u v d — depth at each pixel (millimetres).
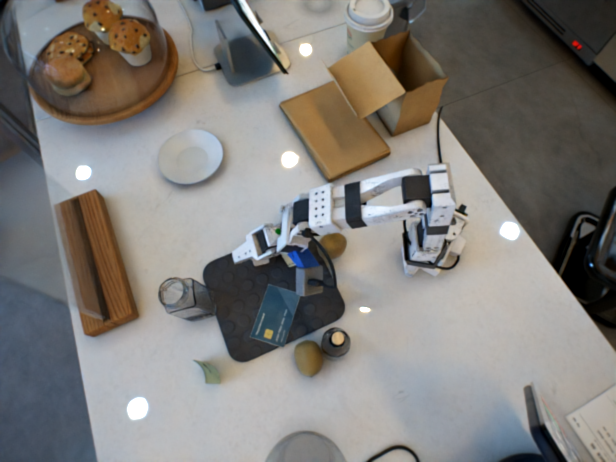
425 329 587
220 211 674
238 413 540
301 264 494
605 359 567
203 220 667
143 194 689
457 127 1889
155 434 530
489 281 618
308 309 597
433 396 547
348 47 786
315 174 705
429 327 588
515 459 502
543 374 559
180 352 575
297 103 752
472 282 617
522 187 1744
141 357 572
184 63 824
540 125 1890
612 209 1384
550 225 1663
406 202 414
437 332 585
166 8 899
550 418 391
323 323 588
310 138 716
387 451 515
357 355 571
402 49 734
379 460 515
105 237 620
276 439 526
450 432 528
